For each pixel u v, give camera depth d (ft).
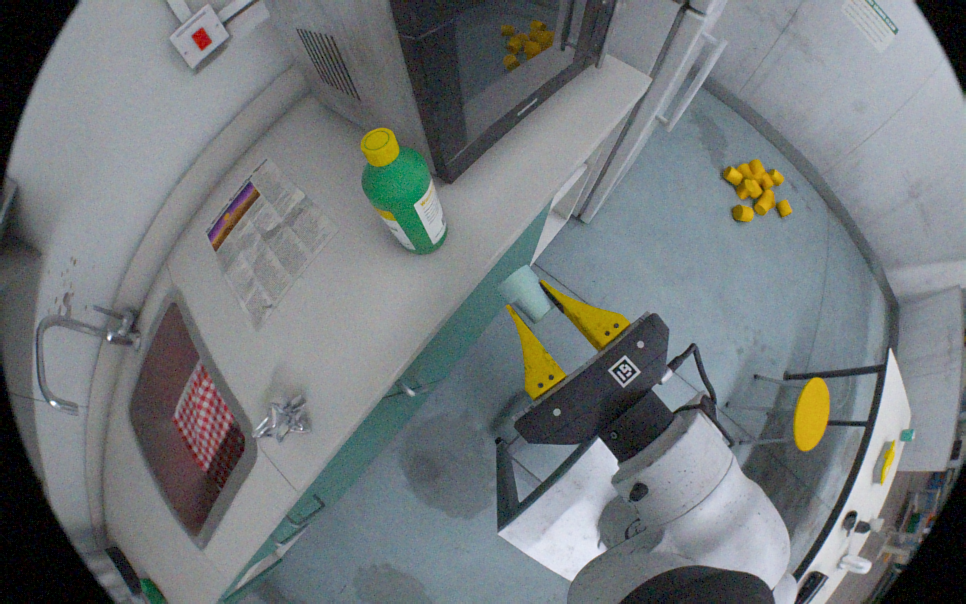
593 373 0.716
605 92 1.610
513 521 1.455
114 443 0.798
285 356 1.146
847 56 1.931
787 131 4.840
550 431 0.670
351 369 1.141
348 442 1.480
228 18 0.777
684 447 0.489
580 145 1.468
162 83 0.682
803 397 2.356
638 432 0.578
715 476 0.433
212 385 1.581
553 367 0.762
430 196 0.950
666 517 0.442
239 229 1.330
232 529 0.830
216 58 0.906
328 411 1.086
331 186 1.395
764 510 0.351
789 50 3.194
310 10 0.684
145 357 1.082
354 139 1.485
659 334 0.722
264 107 1.421
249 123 1.398
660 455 0.504
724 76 5.186
